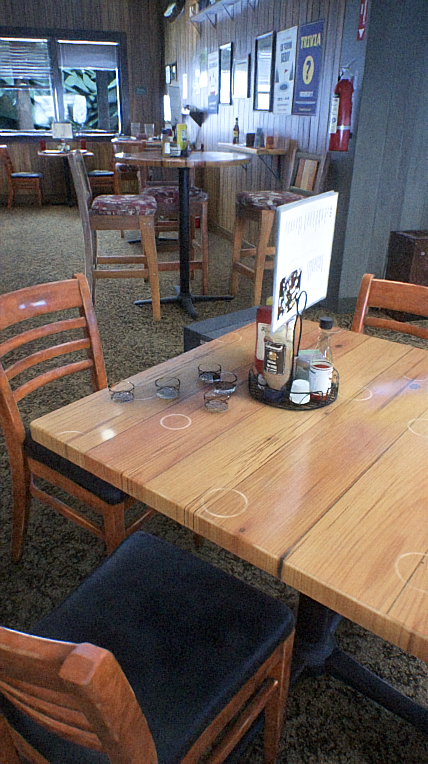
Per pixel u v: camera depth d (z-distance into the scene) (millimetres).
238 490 913
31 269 5092
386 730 1318
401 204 3834
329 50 3741
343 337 1546
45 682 580
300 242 1073
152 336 3610
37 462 1572
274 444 1041
